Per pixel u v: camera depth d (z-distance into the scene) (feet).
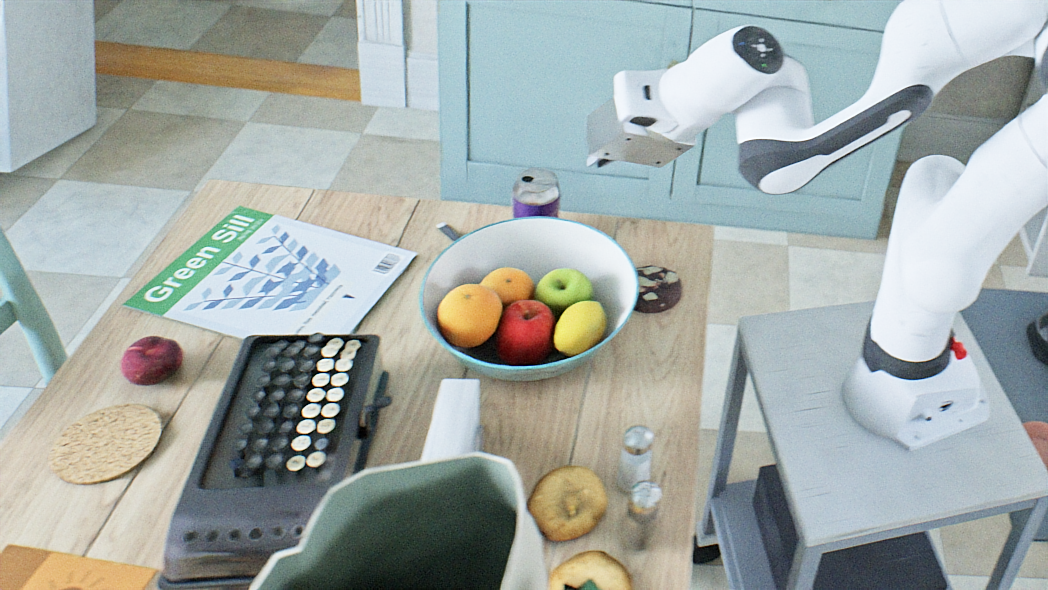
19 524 3.217
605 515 3.614
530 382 4.055
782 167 3.809
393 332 4.145
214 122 8.691
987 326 8.234
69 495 3.325
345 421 3.518
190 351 3.889
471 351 4.027
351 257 4.438
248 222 4.507
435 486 2.627
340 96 9.320
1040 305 8.576
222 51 9.601
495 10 7.444
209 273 4.216
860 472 4.407
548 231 4.504
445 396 3.447
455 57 7.599
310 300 4.190
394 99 9.278
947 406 4.684
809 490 4.281
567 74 7.774
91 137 8.250
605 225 4.945
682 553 3.542
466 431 3.346
